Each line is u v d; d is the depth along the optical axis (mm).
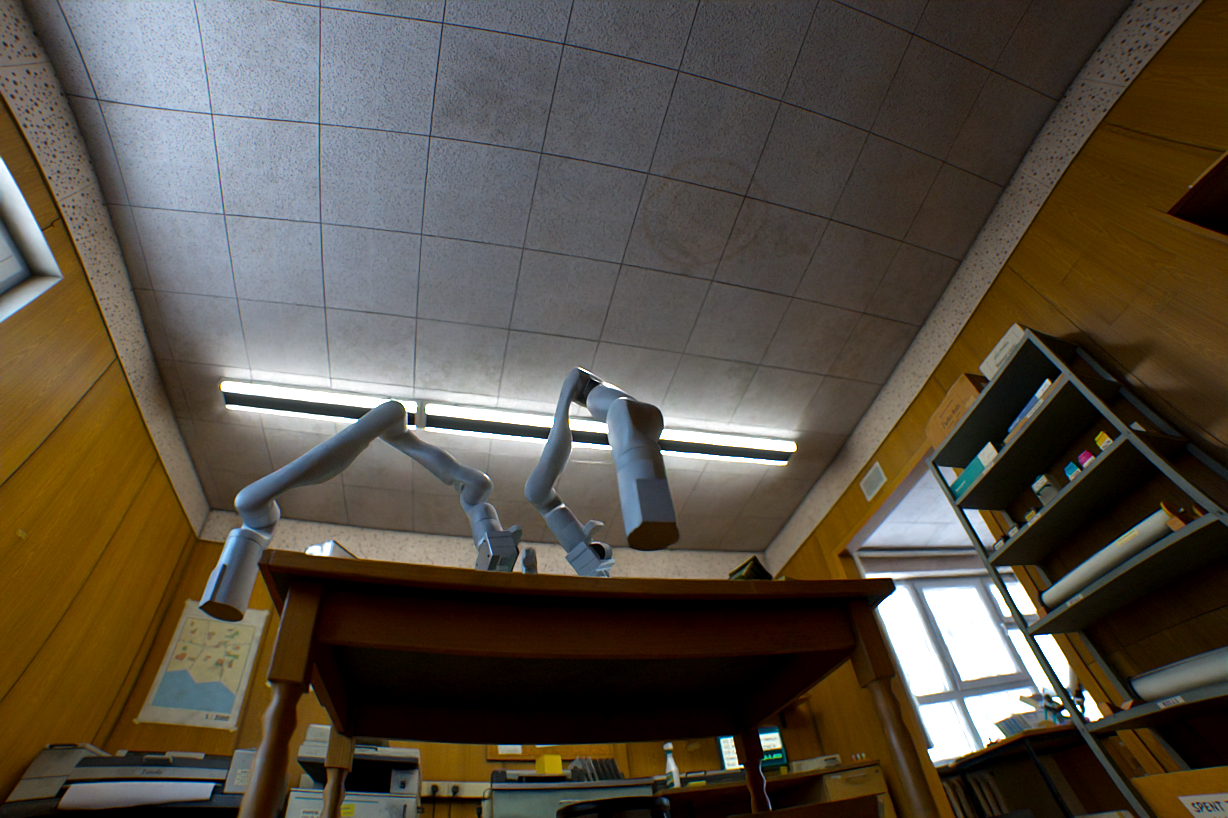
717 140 2472
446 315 3008
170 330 2853
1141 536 1632
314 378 3206
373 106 2218
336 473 1380
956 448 2614
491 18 2027
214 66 1996
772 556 4813
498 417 3450
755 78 2274
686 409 3646
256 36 1946
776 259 2938
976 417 2465
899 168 2596
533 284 2931
